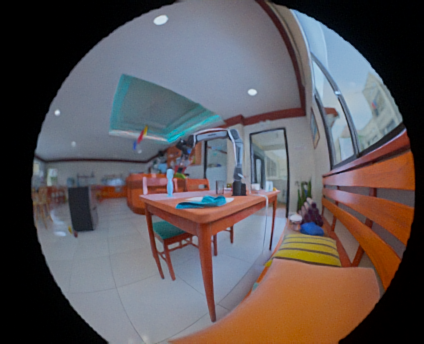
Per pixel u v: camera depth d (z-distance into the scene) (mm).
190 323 350
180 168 3407
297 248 418
